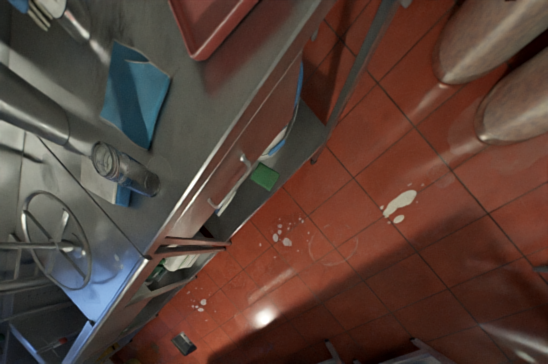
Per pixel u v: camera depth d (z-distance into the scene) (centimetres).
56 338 96.1
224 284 130.1
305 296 111.4
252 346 139.7
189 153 26.7
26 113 27.7
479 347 88.3
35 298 83.9
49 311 101.2
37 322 94.5
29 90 27.2
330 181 87.9
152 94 24.8
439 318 90.3
